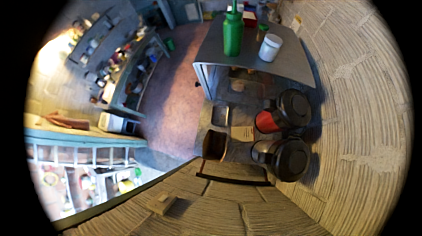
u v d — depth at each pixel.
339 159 0.177
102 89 0.836
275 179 0.590
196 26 2.071
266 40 0.209
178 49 1.881
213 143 0.583
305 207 0.242
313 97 0.356
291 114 0.262
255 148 0.490
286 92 0.280
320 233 0.092
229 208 0.319
